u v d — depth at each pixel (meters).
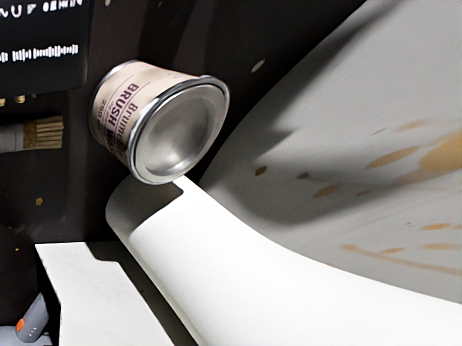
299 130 0.273
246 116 0.303
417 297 0.191
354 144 0.254
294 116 0.276
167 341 0.281
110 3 0.204
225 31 0.243
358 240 0.250
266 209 0.286
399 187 0.243
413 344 0.171
